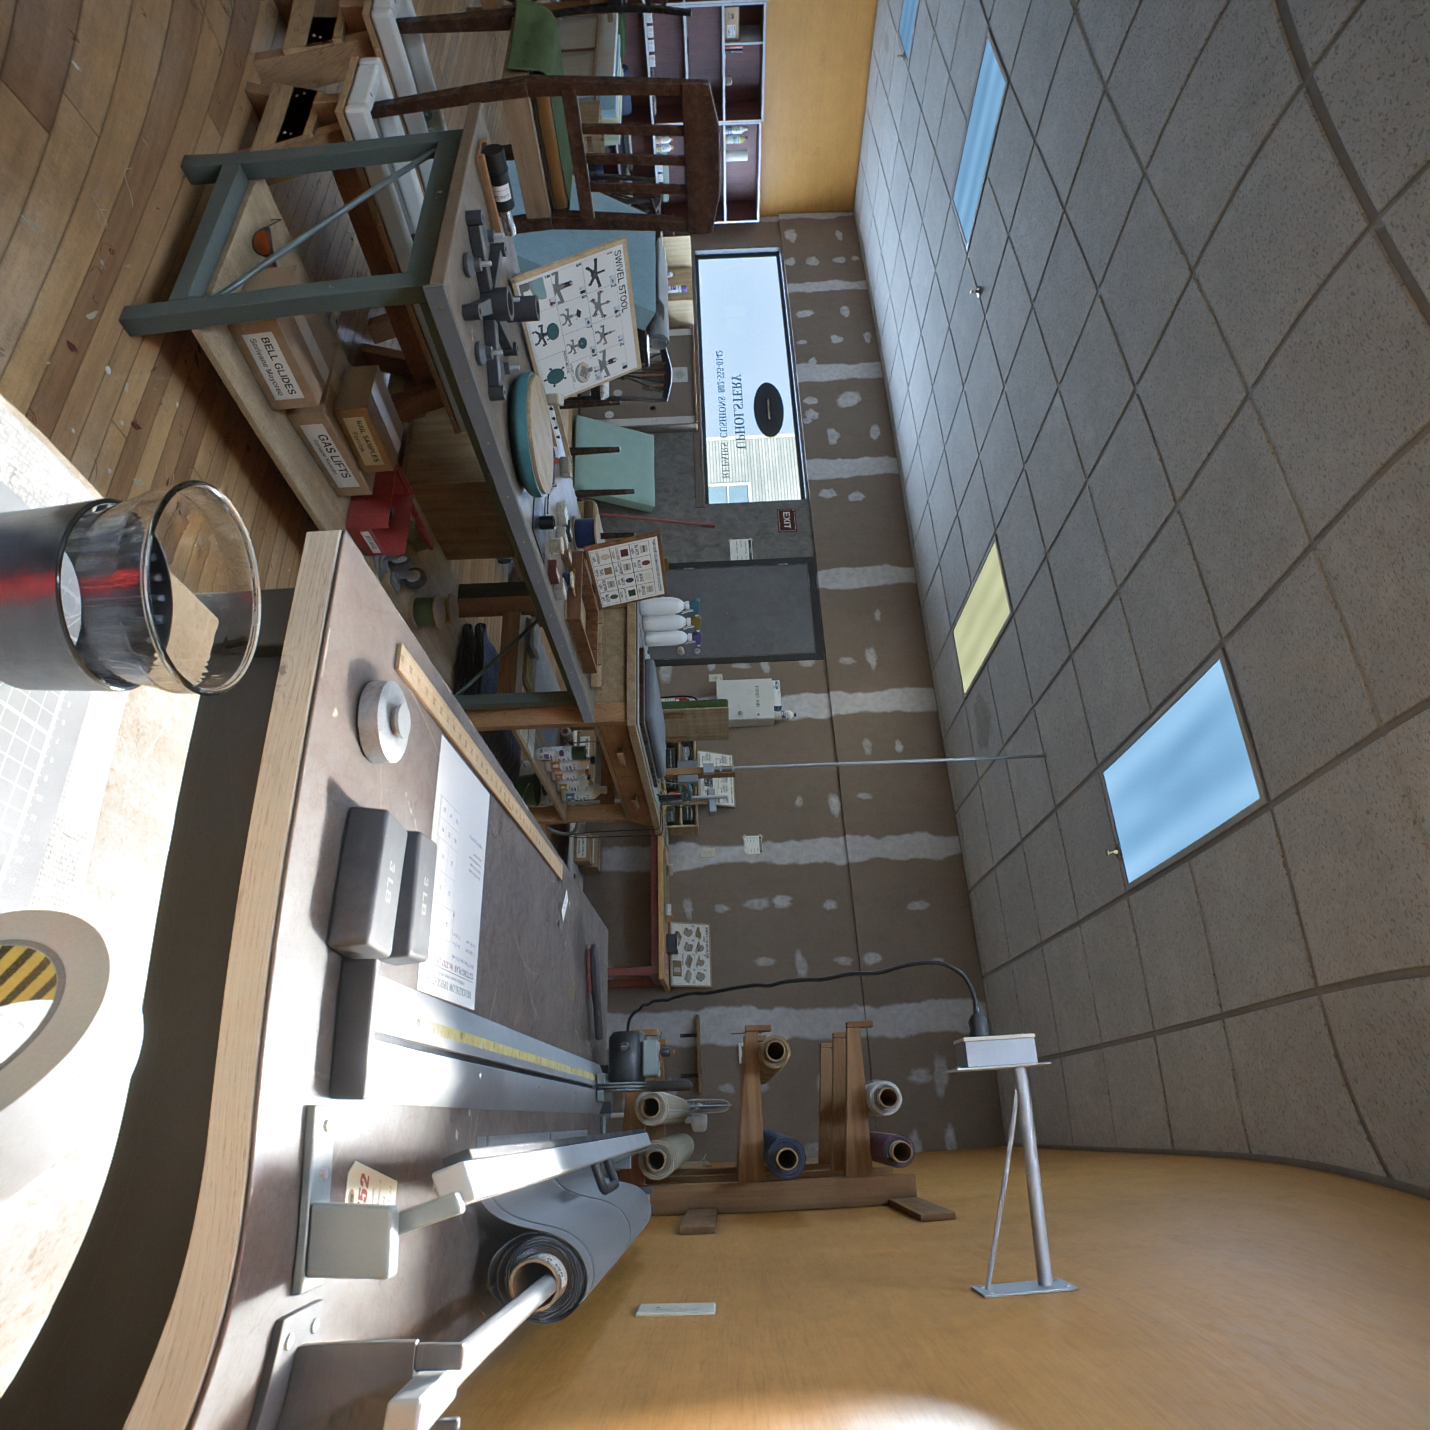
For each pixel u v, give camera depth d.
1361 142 2.294
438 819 0.973
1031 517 4.885
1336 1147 2.475
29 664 0.323
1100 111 3.629
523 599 3.723
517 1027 1.301
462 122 4.395
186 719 0.557
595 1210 1.303
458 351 1.762
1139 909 3.775
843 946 6.332
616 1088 2.013
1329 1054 2.479
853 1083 2.754
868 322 9.010
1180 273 3.128
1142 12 3.304
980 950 6.200
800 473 8.310
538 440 2.199
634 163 2.340
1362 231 2.261
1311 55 2.491
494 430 1.990
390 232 2.349
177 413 1.915
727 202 9.631
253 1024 0.579
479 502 3.307
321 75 2.336
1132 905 3.843
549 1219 1.109
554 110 2.313
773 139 8.975
